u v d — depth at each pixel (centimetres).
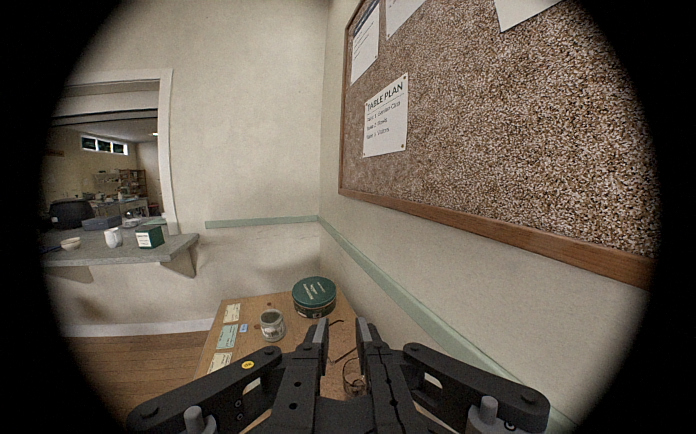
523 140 14.7
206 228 90.0
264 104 90.7
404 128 34.6
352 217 67.9
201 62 66.6
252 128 91.5
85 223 61.9
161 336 80.9
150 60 52.2
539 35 9.6
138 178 414.1
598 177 8.4
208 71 70.2
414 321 35.9
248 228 104.0
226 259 100.8
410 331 37.1
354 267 68.7
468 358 20.6
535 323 13.9
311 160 112.9
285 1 74.0
